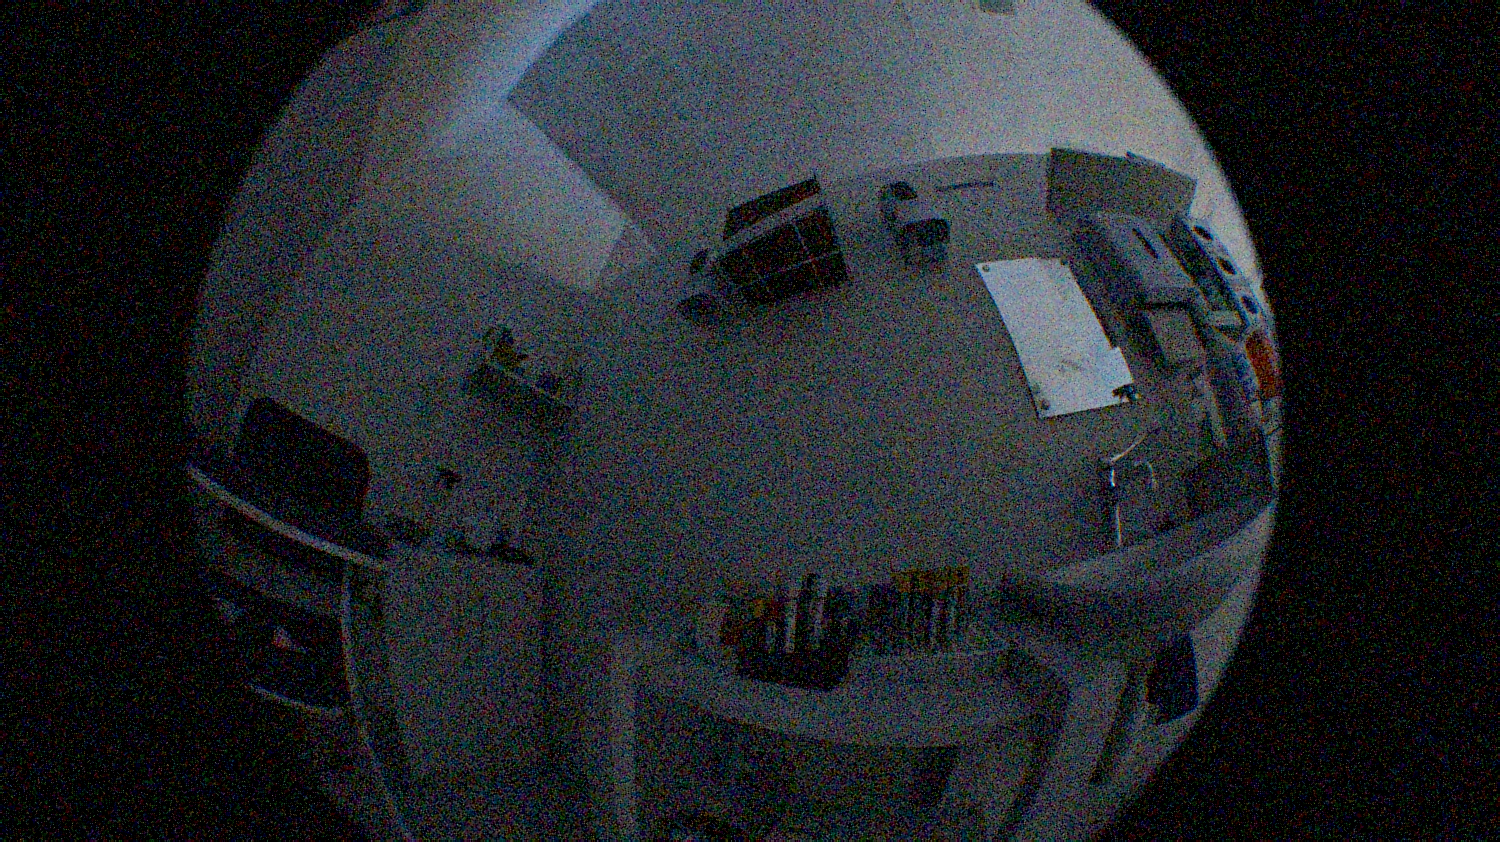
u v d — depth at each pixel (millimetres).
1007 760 157
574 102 917
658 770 418
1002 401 410
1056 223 398
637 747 466
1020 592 228
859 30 539
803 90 914
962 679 176
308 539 128
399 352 631
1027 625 192
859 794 251
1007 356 424
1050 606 157
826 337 642
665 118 1094
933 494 430
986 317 466
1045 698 83
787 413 623
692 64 808
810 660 237
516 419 1061
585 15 448
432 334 747
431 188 621
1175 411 162
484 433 930
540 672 658
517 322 1083
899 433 495
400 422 635
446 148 612
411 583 423
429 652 393
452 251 781
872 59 671
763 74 854
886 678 214
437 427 762
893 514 453
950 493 416
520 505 1023
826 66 766
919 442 472
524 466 1068
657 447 771
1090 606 106
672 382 833
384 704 264
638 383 912
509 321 1048
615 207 1617
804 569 492
